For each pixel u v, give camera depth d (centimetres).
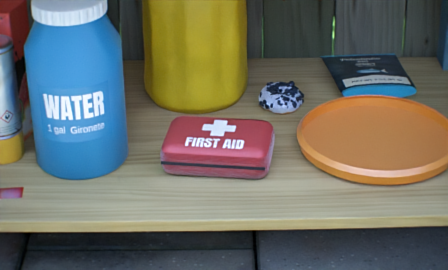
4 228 138.8
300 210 140.5
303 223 139.1
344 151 154.9
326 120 163.8
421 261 159.1
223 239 165.5
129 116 166.6
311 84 177.1
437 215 139.0
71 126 143.2
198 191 145.3
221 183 147.3
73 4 139.0
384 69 177.9
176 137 148.6
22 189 145.9
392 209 140.5
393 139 158.2
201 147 146.4
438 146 156.1
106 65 141.5
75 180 148.2
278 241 164.8
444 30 179.9
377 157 153.1
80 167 146.7
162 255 161.4
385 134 159.7
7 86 146.7
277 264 159.1
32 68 141.2
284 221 138.9
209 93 165.0
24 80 156.0
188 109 166.1
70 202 142.7
